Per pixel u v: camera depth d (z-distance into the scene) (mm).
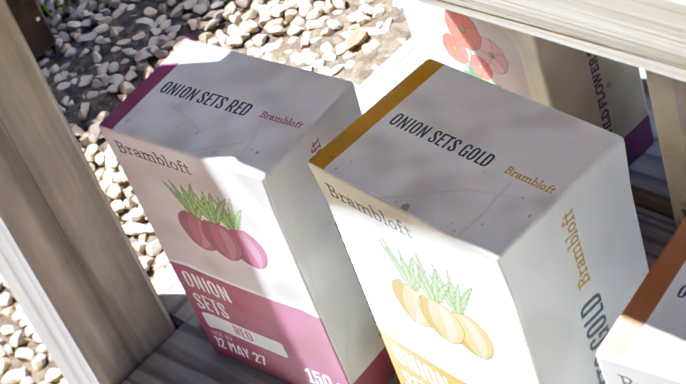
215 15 2043
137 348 609
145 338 610
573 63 566
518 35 556
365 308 543
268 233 508
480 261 417
